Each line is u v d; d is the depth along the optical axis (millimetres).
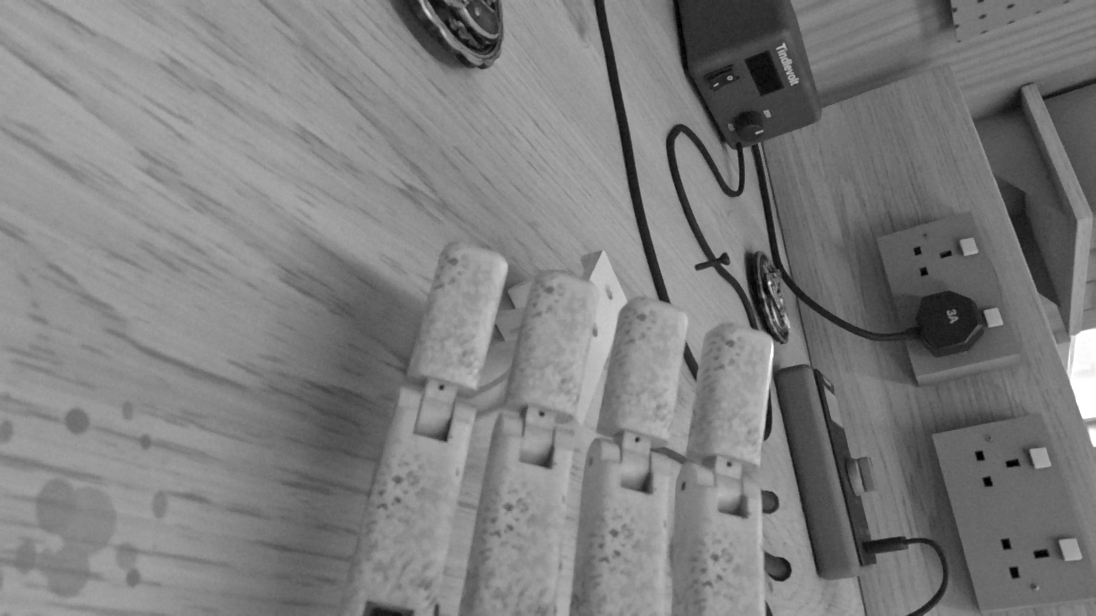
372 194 209
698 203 550
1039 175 928
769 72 621
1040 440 654
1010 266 746
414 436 145
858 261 821
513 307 263
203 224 156
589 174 366
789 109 654
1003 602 626
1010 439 665
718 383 166
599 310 232
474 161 267
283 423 160
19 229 123
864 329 792
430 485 141
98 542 120
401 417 147
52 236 127
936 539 693
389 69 234
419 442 145
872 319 792
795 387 602
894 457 735
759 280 619
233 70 175
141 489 129
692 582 147
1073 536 619
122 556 123
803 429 592
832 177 870
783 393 606
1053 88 946
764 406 168
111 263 135
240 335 157
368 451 181
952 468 679
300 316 173
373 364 191
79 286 129
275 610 146
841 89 928
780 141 919
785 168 903
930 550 692
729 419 164
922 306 714
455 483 143
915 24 844
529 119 320
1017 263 744
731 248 608
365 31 228
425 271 222
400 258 213
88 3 145
